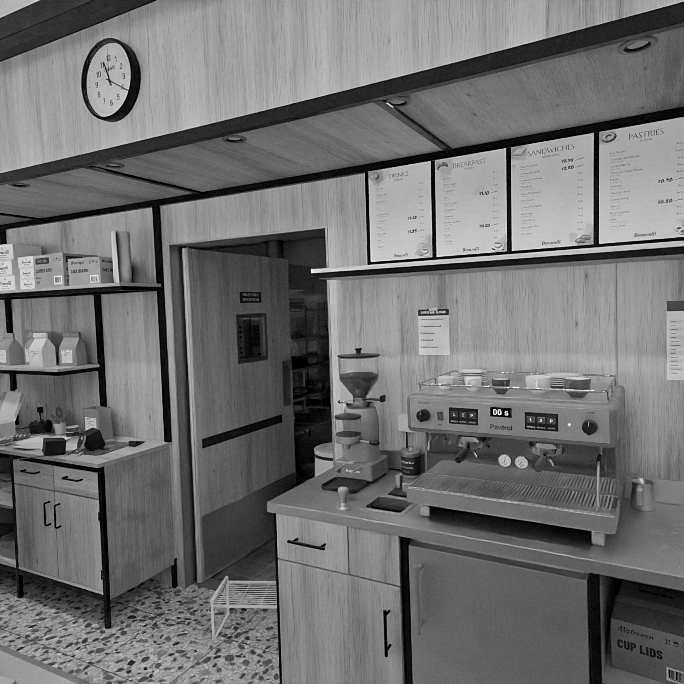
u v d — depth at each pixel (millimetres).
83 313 3793
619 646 1836
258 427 4006
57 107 2576
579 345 2301
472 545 1900
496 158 2389
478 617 1936
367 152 2482
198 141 2211
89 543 3111
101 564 3073
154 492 3350
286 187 2941
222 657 2789
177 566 3514
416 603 1980
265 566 3744
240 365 3846
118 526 3131
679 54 1620
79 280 3343
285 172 2792
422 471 2655
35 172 2678
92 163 2491
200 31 2149
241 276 3856
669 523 1986
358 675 2180
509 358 2440
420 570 2030
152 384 3520
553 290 2335
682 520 2011
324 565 2224
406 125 2134
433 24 1713
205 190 3147
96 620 3174
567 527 1969
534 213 2329
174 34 2212
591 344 2279
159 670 2711
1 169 2810
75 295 3740
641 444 2217
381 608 2112
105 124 2434
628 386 2225
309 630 2280
